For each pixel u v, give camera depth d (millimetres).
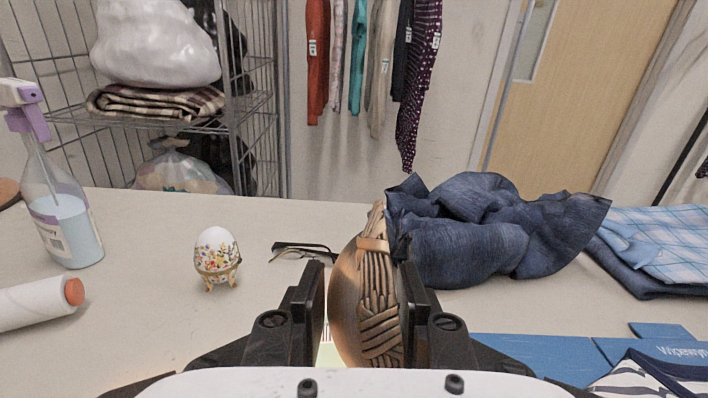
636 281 518
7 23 1049
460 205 568
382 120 1471
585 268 581
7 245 510
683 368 398
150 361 363
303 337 107
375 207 152
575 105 2003
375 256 133
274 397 63
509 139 2097
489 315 464
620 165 2102
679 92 1907
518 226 493
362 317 127
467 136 2002
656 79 1868
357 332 132
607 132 2090
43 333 382
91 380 340
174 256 519
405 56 1380
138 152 1758
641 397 359
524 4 1741
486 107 1905
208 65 1168
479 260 473
